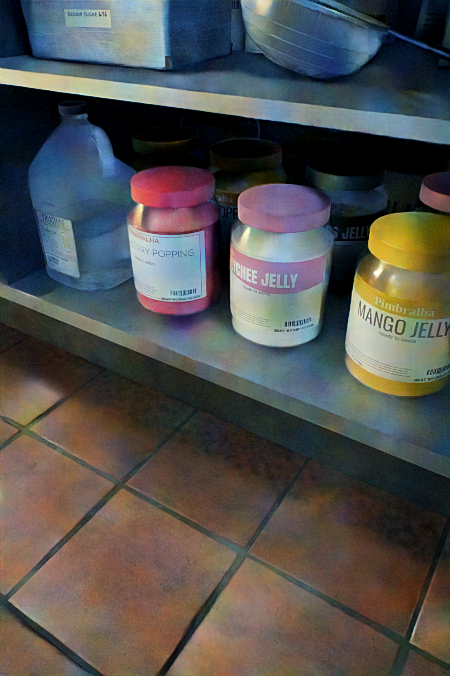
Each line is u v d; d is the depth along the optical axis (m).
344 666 0.573
